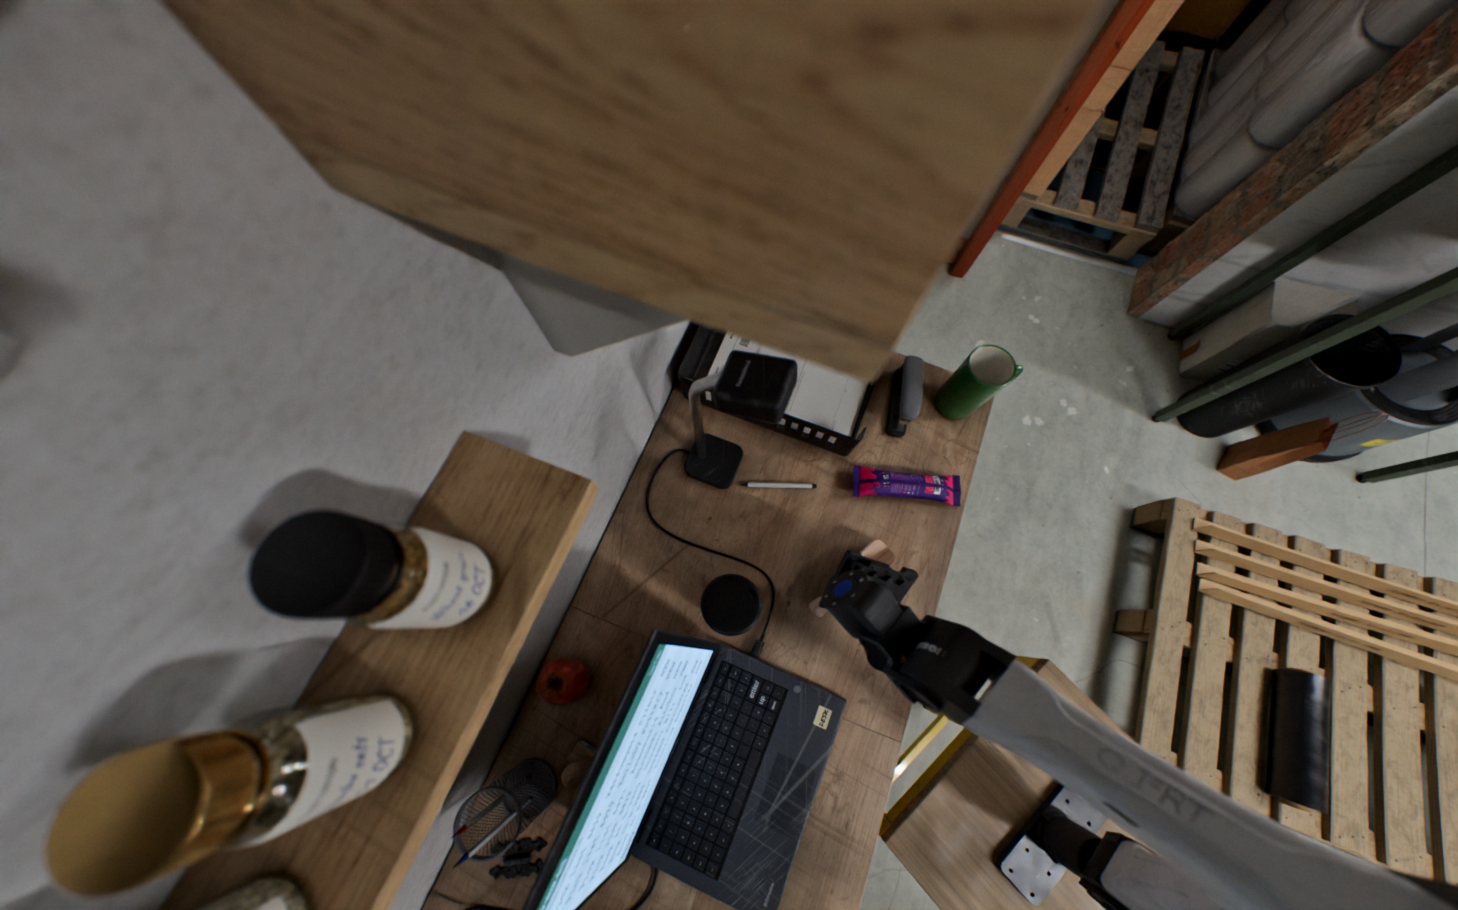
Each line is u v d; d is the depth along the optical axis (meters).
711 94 0.090
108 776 0.146
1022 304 1.590
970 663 0.290
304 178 0.165
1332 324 1.214
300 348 0.182
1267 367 1.184
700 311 0.154
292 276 0.171
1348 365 1.238
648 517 0.600
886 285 0.116
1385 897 0.179
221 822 0.149
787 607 0.573
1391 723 1.129
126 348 0.141
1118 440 1.461
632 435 0.569
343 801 0.199
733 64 0.084
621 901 0.489
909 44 0.073
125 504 0.152
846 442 0.580
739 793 0.501
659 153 0.106
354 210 0.183
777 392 0.361
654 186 0.115
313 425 0.196
